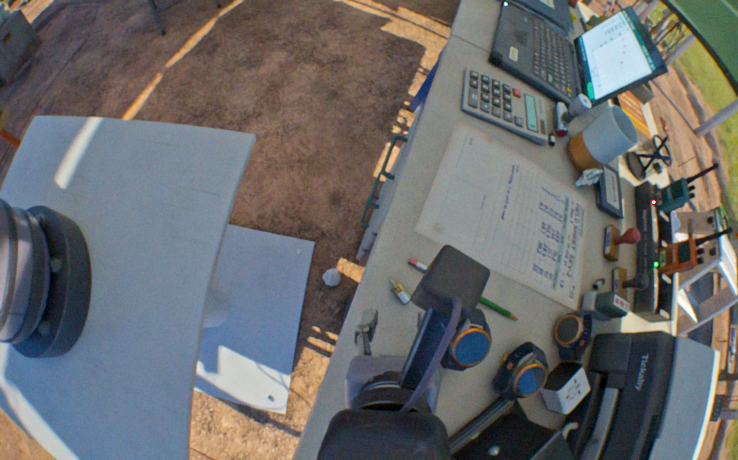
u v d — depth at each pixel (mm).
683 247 336
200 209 310
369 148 1255
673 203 388
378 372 153
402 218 375
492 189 411
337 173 1195
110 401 217
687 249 325
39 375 192
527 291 373
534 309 366
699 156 2125
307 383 935
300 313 995
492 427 289
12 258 138
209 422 820
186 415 237
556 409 300
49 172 277
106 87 1146
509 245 388
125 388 229
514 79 508
